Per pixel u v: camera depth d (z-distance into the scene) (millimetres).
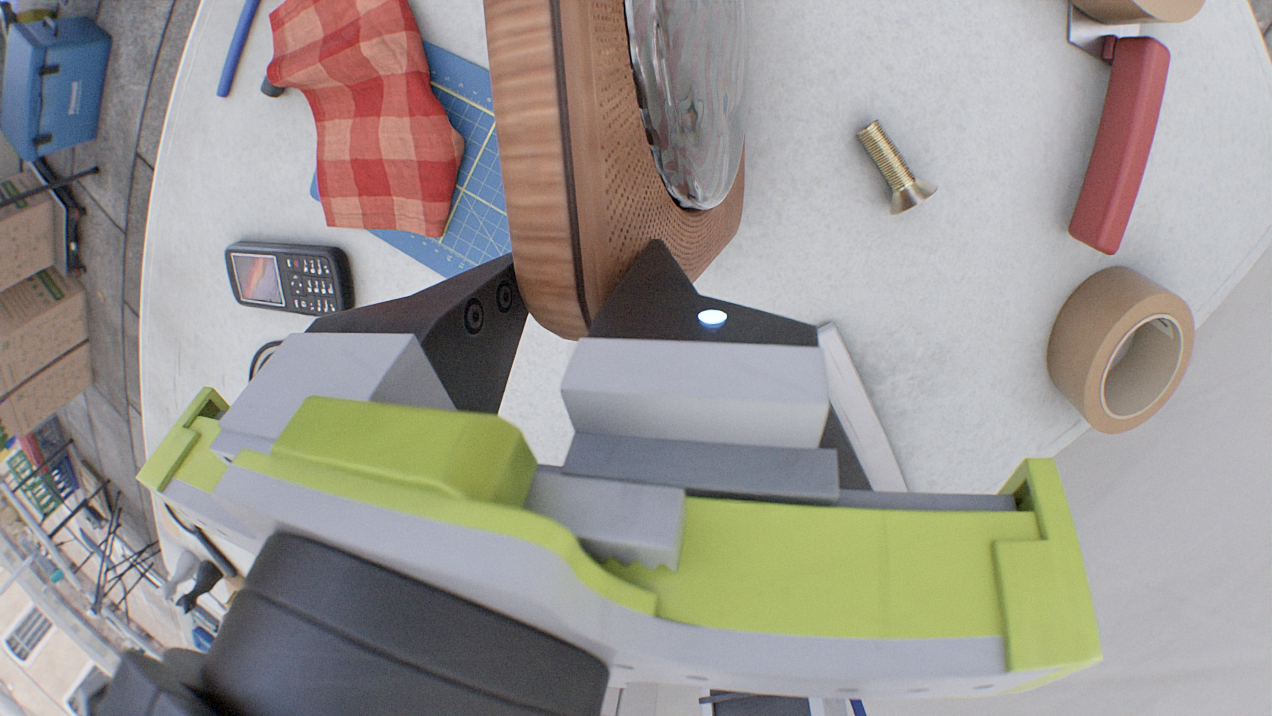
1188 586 204
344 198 283
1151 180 183
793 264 270
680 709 609
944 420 304
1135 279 199
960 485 331
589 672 53
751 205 257
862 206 245
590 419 74
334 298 314
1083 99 177
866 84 210
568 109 87
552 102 88
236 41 227
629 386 68
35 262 1130
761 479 65
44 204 1046
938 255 249
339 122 257
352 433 53
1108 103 159
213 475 83
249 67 245
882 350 287
